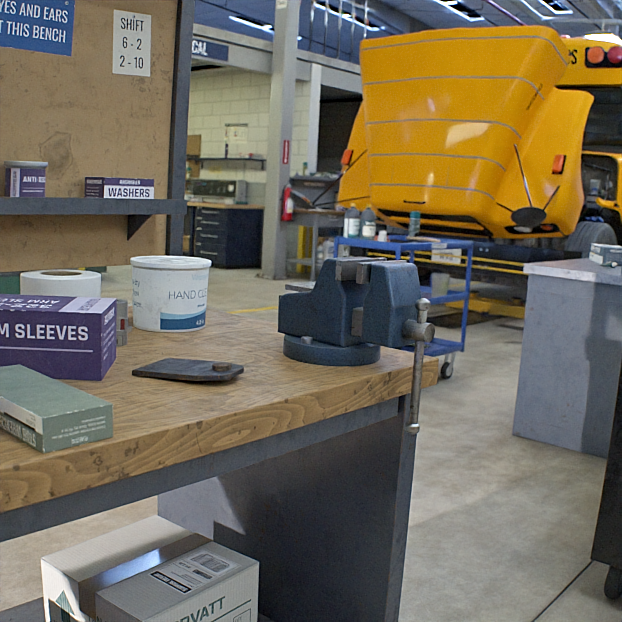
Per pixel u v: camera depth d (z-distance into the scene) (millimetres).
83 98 1469
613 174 7269
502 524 2550
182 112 1654
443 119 6005
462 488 2876
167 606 1193
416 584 2115
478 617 1936
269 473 1512
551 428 3427
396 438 1295
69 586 1259
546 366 3421
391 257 7053
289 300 1276
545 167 5802
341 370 1178
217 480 1623
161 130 1635
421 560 2267
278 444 1050
